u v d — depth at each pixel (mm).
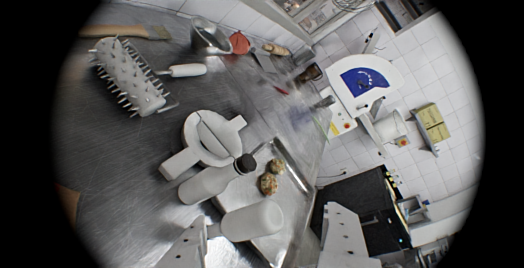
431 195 2054
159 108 272
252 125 492
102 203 180
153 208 220
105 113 226
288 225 400
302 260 1603
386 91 1389
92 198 174
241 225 193
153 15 396
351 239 71
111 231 173
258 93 619
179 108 332
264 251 316
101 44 216
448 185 1938
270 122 582
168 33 396
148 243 195
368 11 1684
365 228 1634
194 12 533
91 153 193
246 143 433
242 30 819
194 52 453
